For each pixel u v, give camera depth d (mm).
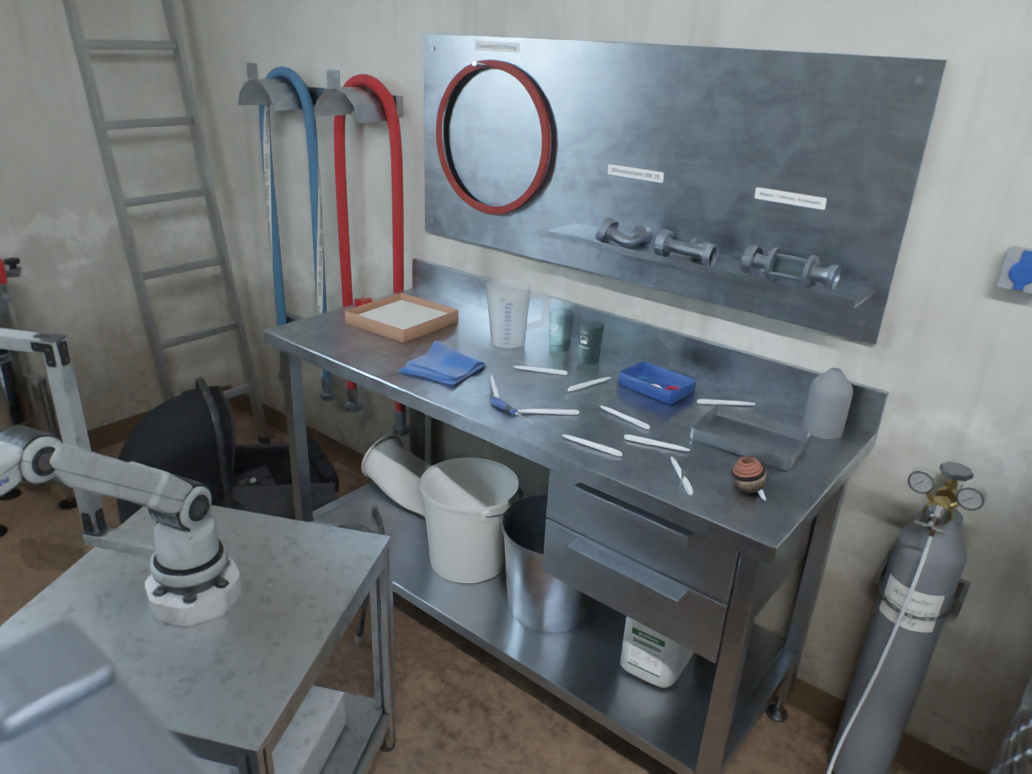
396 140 2368
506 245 2279
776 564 1679
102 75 2837
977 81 1442
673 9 1770
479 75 2154
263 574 1574
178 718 1237
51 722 200
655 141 1877
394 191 2431
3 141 2654
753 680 1902
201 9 2916
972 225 1519
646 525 1497
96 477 1172
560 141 2051
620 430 1703
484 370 1975
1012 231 1479
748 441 1677
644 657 1849
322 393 3033
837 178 1636
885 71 1518
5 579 2482
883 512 1812
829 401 1668
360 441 3101
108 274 3075
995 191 1477
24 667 210
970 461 1654
